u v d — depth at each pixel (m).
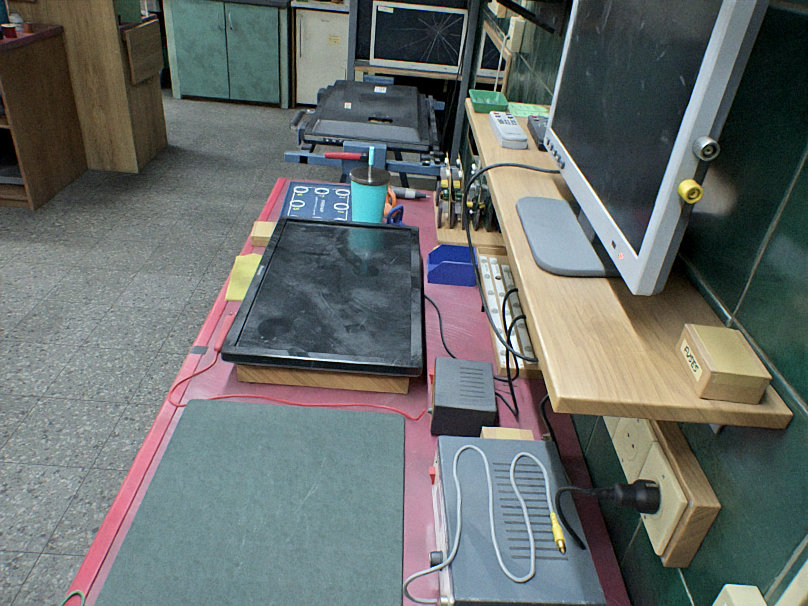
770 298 0.553
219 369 1.098
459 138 3.086
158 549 0.774
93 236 3.141
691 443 0.668
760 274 0.570
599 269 0.676
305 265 1.289
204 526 0.808
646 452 0.697
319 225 1.459
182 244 3.152
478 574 0.688
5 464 1.870
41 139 3.328
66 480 1.840
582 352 0.558
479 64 2.593
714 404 0.511
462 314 1.324
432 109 2.597
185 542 0.786
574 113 0.783
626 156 0.598
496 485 0.800
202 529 0.804
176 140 4.484
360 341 1.077
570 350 0.559
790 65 0.551
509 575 0.685
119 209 3.432
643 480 0.667
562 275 0.681
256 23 5.054
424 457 0.961
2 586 1.548
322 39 5.196
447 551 0.724
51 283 2.738
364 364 1.017
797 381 0.509
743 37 0.435
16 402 2.096
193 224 3.356
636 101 0.584
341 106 2.275
